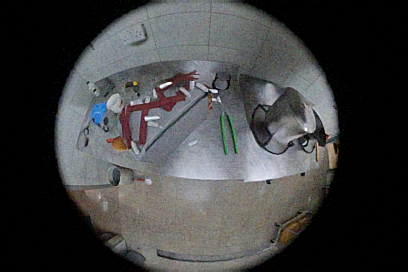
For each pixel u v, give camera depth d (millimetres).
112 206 944
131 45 338
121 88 509
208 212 993
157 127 216
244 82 536
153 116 215
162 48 405
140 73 514
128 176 1002
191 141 392
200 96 254
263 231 816
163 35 323
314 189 897
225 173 352
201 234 882
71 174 351
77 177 419
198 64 472
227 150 367
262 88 545
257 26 214
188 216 976
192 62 461
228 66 461
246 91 600
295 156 449
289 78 441
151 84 498
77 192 890
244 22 217
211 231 895
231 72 500
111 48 302
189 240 845
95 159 709
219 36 328
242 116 425
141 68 475
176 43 382
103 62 376
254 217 926
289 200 938
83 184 475
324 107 476
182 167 361
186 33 323
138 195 1045
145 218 939
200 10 193
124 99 473
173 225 927
